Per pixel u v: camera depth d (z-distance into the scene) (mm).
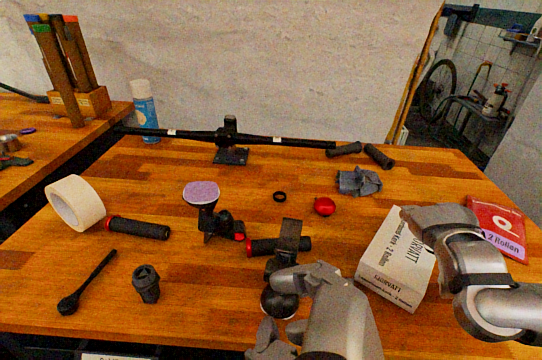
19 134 912
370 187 746
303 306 471
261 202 691
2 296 458
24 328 430
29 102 1137
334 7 950
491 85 2756
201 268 523
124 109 1137
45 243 552
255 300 476
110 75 1180
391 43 1025
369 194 742
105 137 1060
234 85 1169
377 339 201
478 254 298
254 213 657
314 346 169
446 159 924
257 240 548
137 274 438
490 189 792
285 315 446
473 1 3121
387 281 472
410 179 813
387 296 487
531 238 636
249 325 440
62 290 472
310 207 685
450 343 434
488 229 619
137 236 579
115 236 576
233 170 803
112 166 787
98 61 1144
